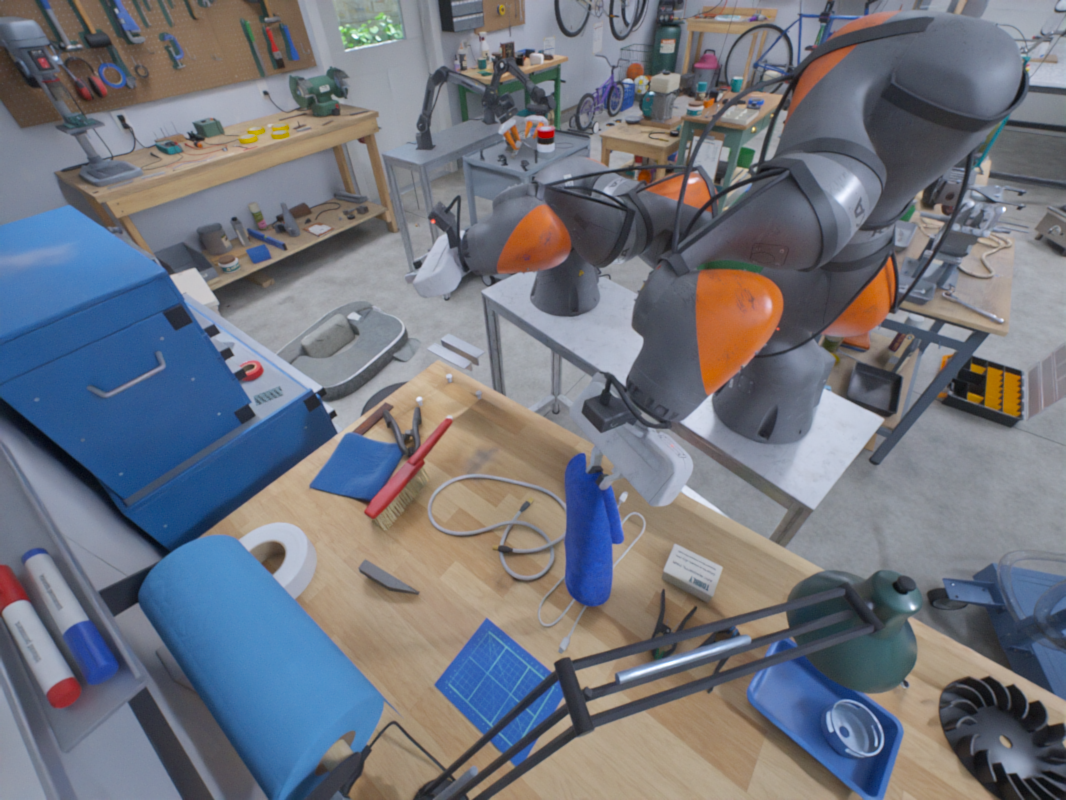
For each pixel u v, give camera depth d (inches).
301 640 18.13
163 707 18.24
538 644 31.50
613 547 36.29
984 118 20.32
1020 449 84.81
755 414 43.02
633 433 24.15
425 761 27.20
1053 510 75.99
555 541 36.20
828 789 25.83
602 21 228.68
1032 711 27.84
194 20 109.42
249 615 18.41
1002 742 27.09
